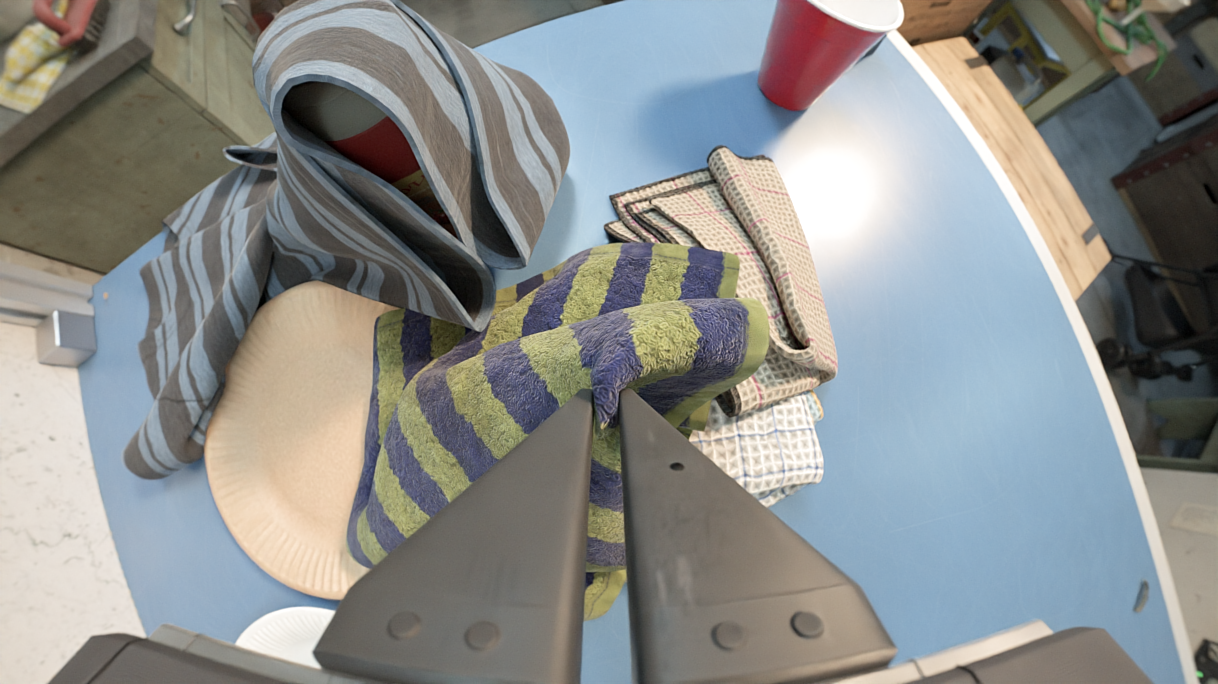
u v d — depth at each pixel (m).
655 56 0.318
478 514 0.070
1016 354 0.291
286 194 0.176
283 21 0.093
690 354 0.132
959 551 0.257
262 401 0.248
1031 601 0.251
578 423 0.108
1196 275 0.923
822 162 0.308
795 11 0.218
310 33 0.086
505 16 1.397
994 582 0.253
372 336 0.256
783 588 0.053
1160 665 0.240
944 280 0.297
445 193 0.151
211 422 0.226
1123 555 0.262
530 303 0.233
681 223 0.244
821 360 0.216
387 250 0.188
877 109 0.326
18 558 0.148
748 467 0.210
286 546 0.222
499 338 0.230
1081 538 0.263
